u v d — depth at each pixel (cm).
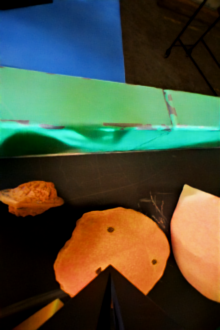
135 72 132.4
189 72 159.9
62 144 8.6
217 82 174.4
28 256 9.2
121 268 8.9
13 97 5.2
